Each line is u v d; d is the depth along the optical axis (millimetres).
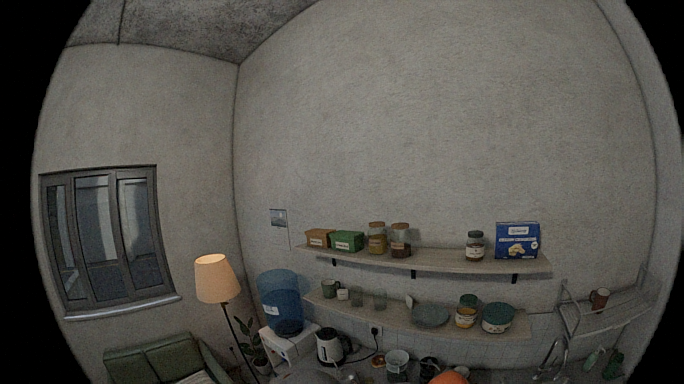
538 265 446
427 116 807
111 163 720
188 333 1064
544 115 533
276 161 1367
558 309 484
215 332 1375
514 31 521
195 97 1385
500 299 664
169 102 1158
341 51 1017
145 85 899
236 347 1518
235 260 1751
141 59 771
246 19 1114
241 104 1678
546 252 559
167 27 746
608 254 354
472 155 722
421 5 732
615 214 342
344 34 998
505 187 658
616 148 321
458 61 699
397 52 844
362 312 849
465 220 754
